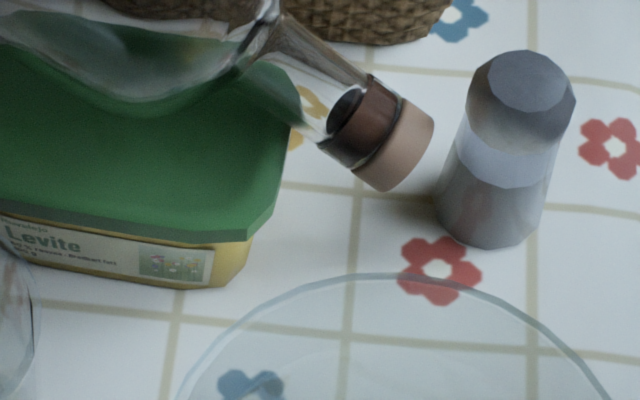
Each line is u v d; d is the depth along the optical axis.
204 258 0.476
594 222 0.521
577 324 0.498
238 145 0.474
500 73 0.464
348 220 0.521
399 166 0.466
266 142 0.474
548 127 0.461
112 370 0.482
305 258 0.511
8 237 0.486
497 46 0.567
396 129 0.463
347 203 0.525
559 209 0.524
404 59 0.564
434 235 0.519
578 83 0.556
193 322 0.494
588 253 0.514
